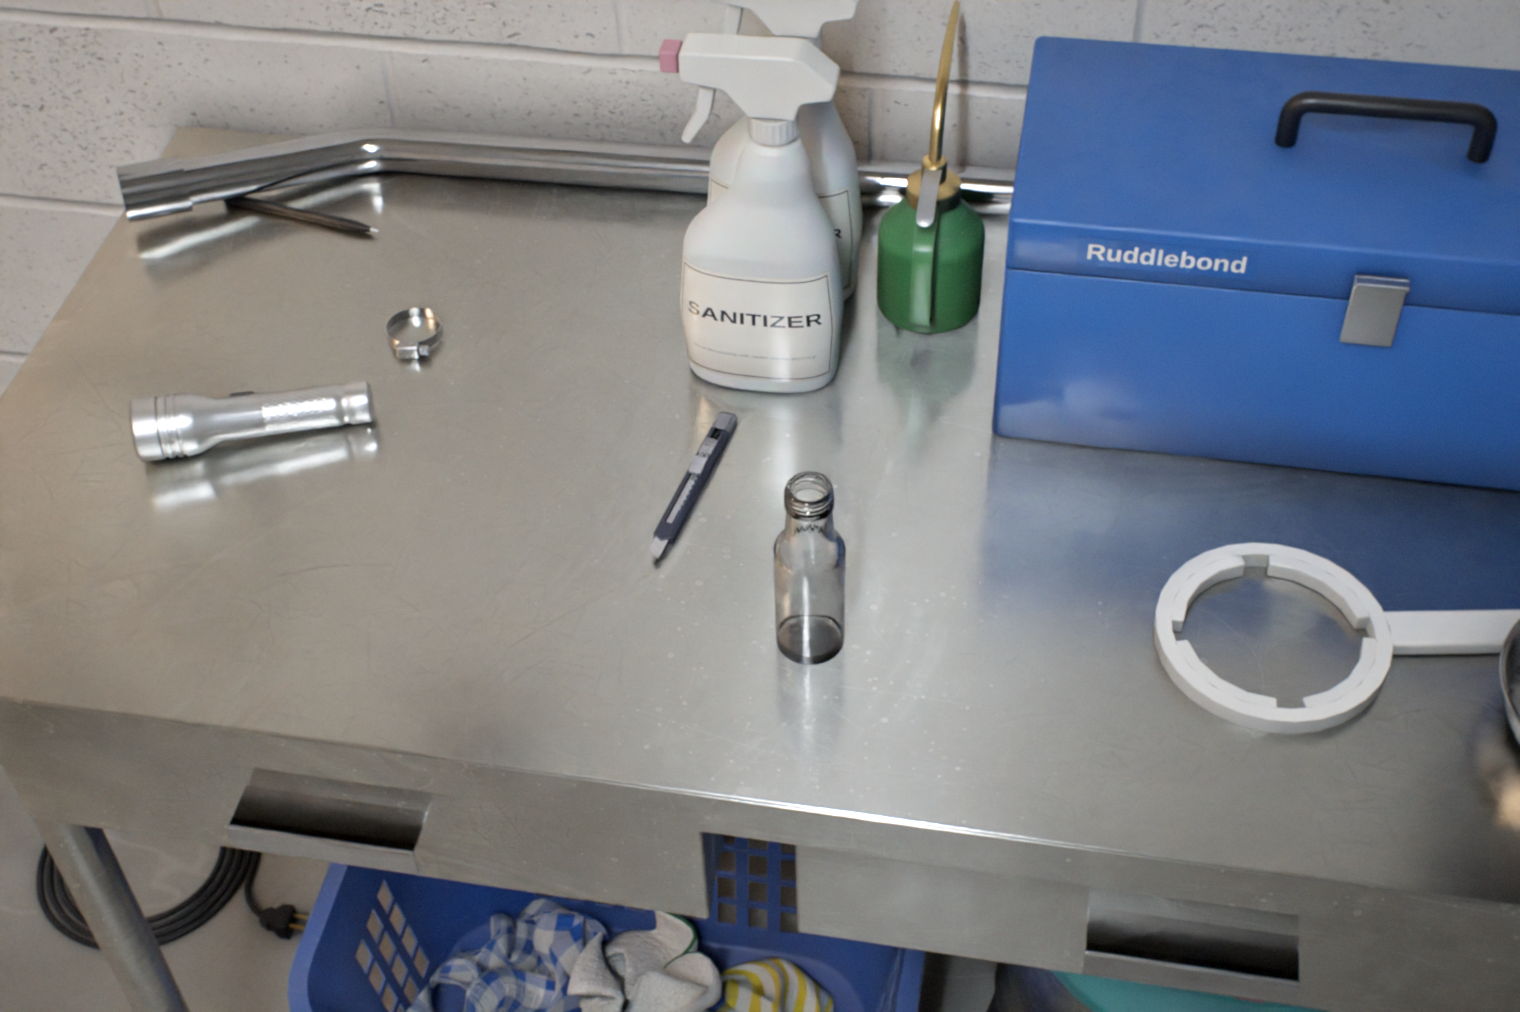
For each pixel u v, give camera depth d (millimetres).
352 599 1253
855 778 1140
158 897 2153
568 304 1451
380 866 1258
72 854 1437
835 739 1160
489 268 1485
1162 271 1204
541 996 2007
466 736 1173
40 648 1235
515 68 1539
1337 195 1201
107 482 1338
